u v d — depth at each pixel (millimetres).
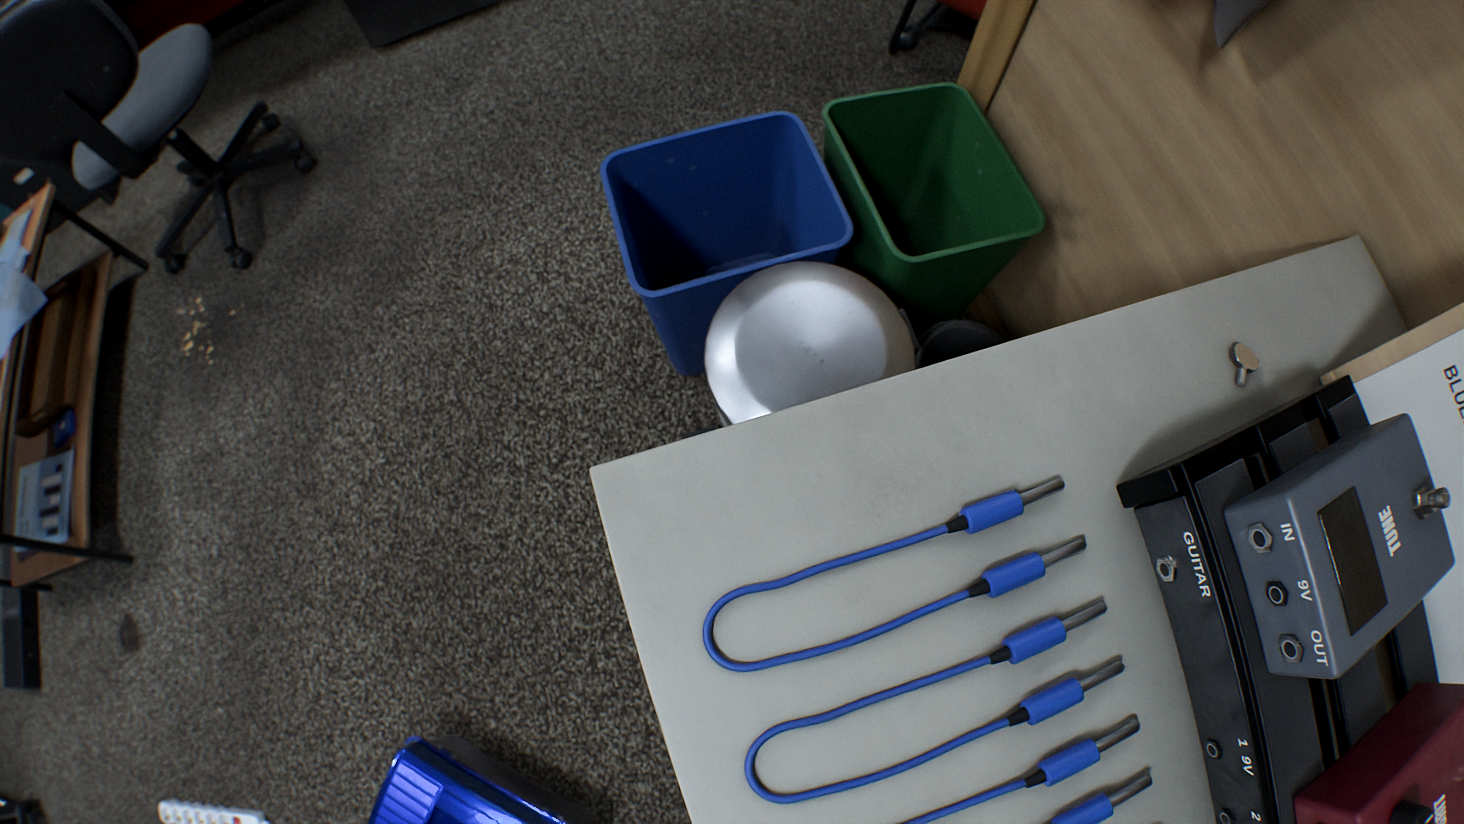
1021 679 266
